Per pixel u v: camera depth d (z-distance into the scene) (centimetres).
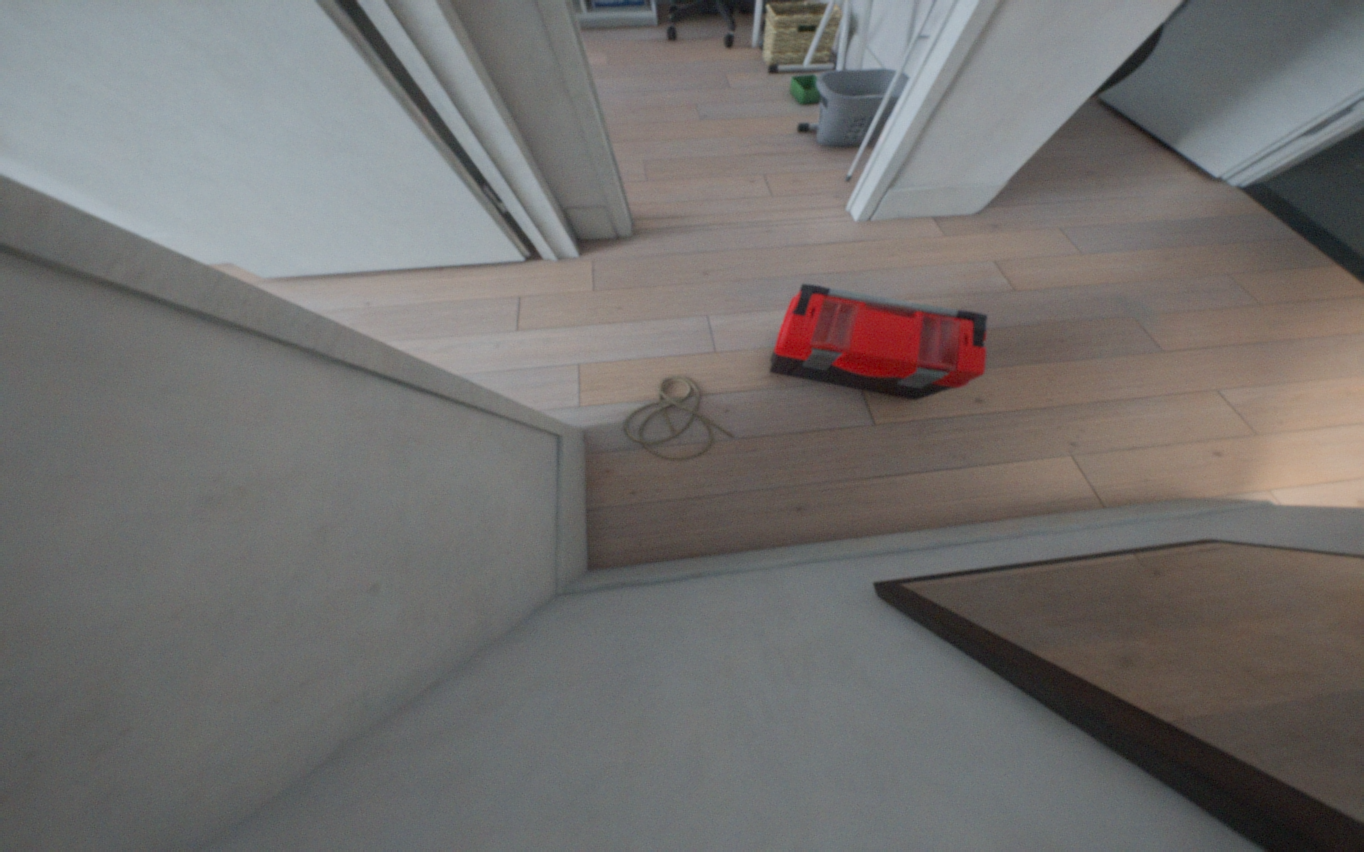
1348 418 85.7
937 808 15.2
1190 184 125.5
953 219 115.6
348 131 64.1
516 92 69.3
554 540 59.7
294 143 65.1
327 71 55.3
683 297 99.6
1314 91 103.5
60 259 15.5
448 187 77.2
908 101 83.0
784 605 41.2
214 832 17.6
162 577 17.4
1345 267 108.1
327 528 25.1
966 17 65.2
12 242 14.5
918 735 19.3
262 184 72.0
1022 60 73.4
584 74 68.0
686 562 66.5
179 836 16.5
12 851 12.9
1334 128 105.3
